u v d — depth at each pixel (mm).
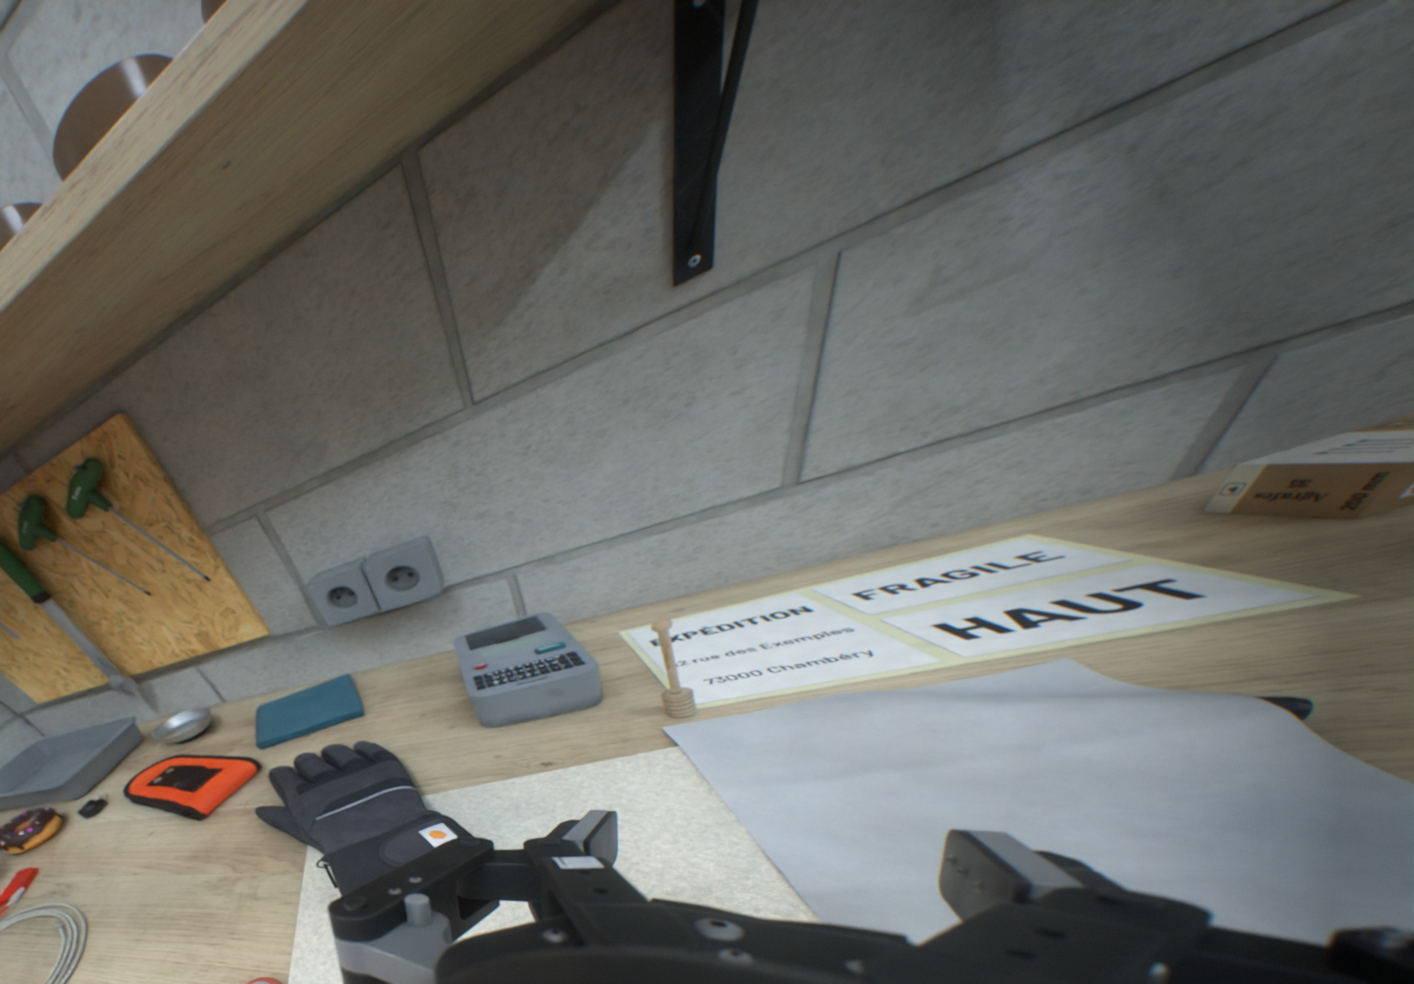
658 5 290
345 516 568
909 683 330
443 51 275
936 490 437
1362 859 182
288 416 500
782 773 308
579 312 397
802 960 68
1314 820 196
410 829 327
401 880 111
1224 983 64
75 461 571
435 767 459
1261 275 318
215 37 224
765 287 367
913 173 316
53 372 447
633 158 334
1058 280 336
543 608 605
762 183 331
